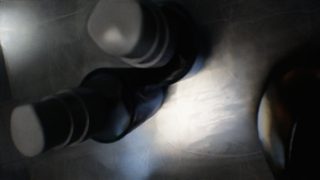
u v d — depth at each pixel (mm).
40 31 212
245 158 170
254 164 168
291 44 156
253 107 166
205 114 176
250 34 163
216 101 173
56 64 210
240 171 171
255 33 162
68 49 205
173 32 89
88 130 94
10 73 226
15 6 218
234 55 167
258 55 163
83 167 210
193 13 173
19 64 222
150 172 192
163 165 188
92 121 95
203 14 171
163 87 183
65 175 216
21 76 222
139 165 194
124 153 197
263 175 167
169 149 186
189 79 177
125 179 199
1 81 1365
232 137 171
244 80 166
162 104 185
